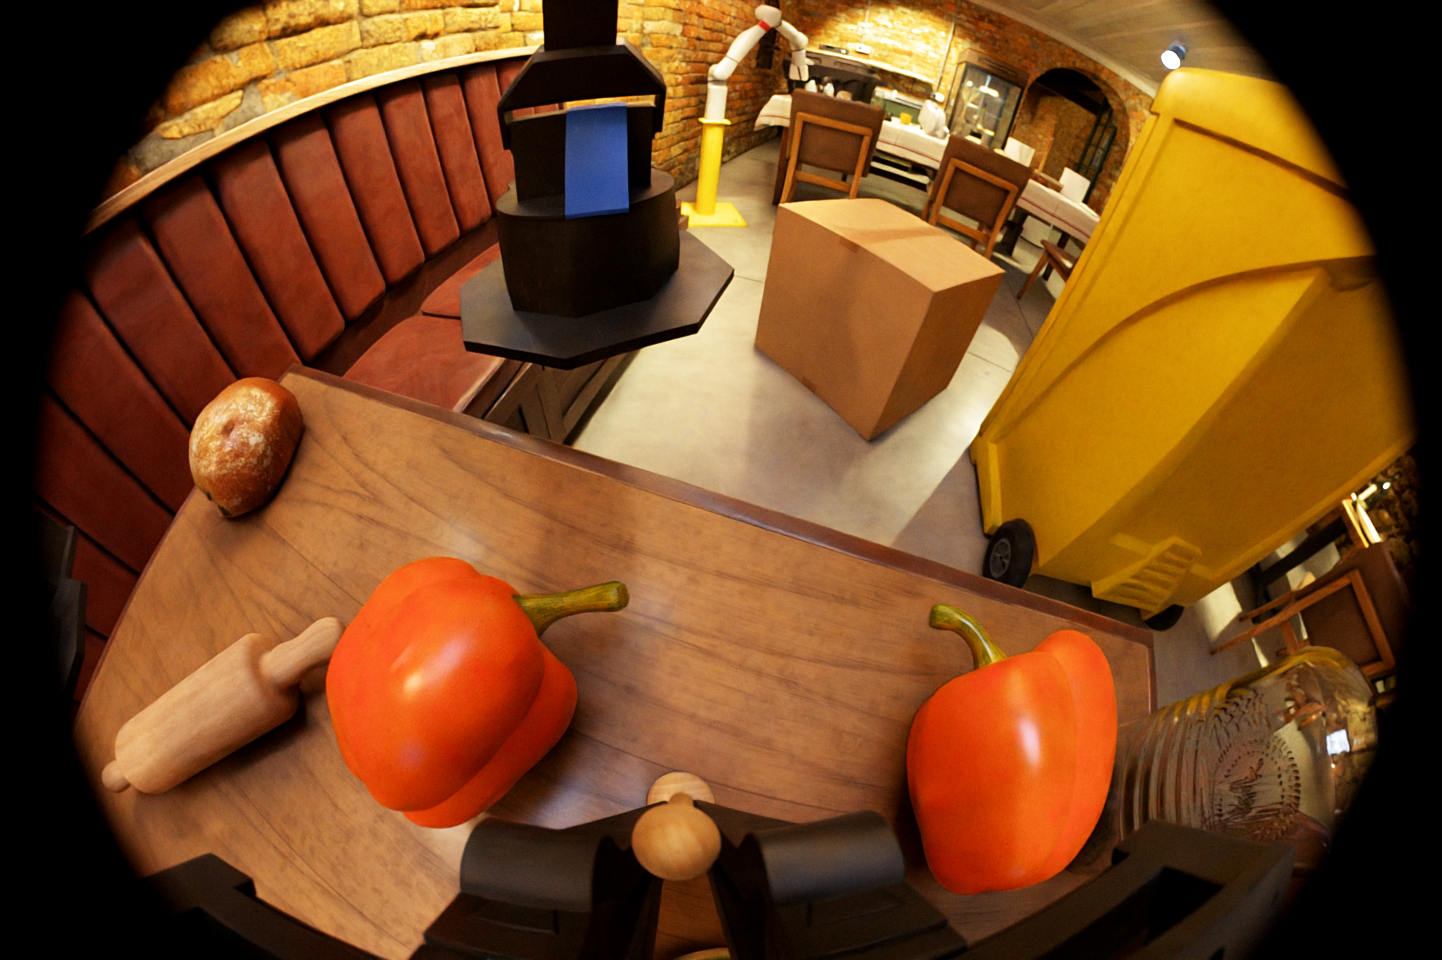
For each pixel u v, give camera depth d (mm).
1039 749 85
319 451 200
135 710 75
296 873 78
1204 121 232
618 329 259
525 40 834
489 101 699
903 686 167
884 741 153
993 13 2050
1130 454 589
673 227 268
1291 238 164
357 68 389
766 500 1130
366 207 559
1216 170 256
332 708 80
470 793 90
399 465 201
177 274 238
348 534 174
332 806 103
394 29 391
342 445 204
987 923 103
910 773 131
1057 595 1049
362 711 76
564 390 1002
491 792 94
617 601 133
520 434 219
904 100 3165
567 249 224
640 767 142
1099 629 185
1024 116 5157
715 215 2134
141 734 54
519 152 193
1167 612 896
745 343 1475
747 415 1284
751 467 1182
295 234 430
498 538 186
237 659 92
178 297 253
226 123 215
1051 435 887
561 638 166
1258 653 931
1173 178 361
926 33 2586
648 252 252
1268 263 216
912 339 972
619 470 212
